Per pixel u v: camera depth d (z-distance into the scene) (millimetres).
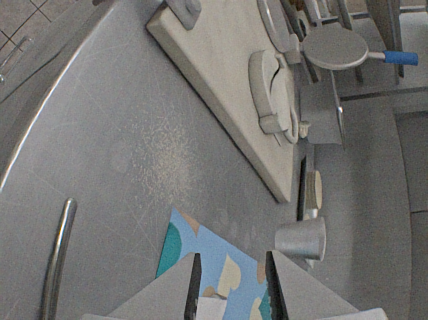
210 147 289
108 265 165
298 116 666
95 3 216
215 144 299
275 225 440
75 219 150
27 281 115
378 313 53
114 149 182
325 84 671
